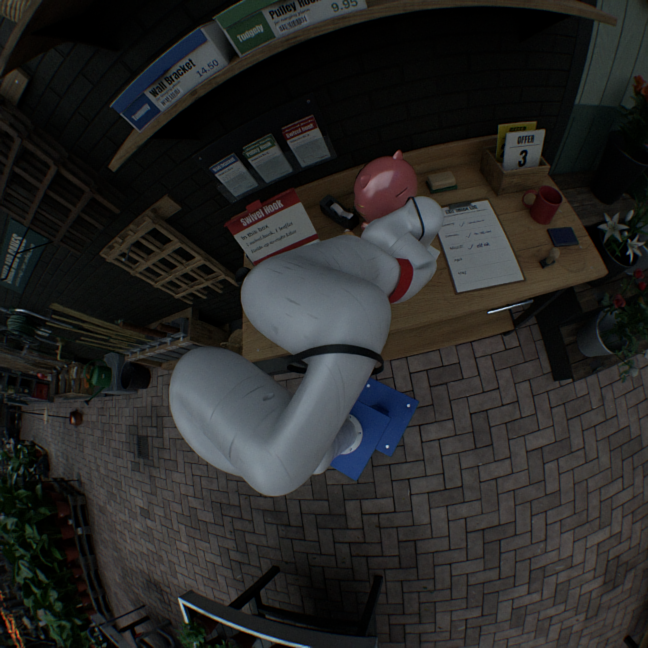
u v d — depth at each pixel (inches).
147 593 59.03
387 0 8.21
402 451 51.69
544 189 20.32
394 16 12.26
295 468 6.18
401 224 15.09
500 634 23.18
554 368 41.99
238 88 18.40
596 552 22.22
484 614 28.27
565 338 36.53
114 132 18.17
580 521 28.35
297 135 23.72
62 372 97.51
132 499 76.39
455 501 43.43
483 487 42.12
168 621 50.64
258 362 66.90
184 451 73.09
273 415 6.73
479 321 46.91
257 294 8.03
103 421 98.14
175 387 8.38
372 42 15.02
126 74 12.95
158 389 86.11
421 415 52.77
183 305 60.96
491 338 51.63
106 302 51.87
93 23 6.64
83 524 86.25
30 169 14.20
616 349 25.17
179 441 75.10
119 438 89.11
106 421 96.80
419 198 14.92
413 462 49.98
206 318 70.71
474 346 52.70
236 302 63.95
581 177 26.12
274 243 28.96
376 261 11.33
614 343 28.07
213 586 53.37
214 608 25.87
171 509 68.13
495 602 28.82
